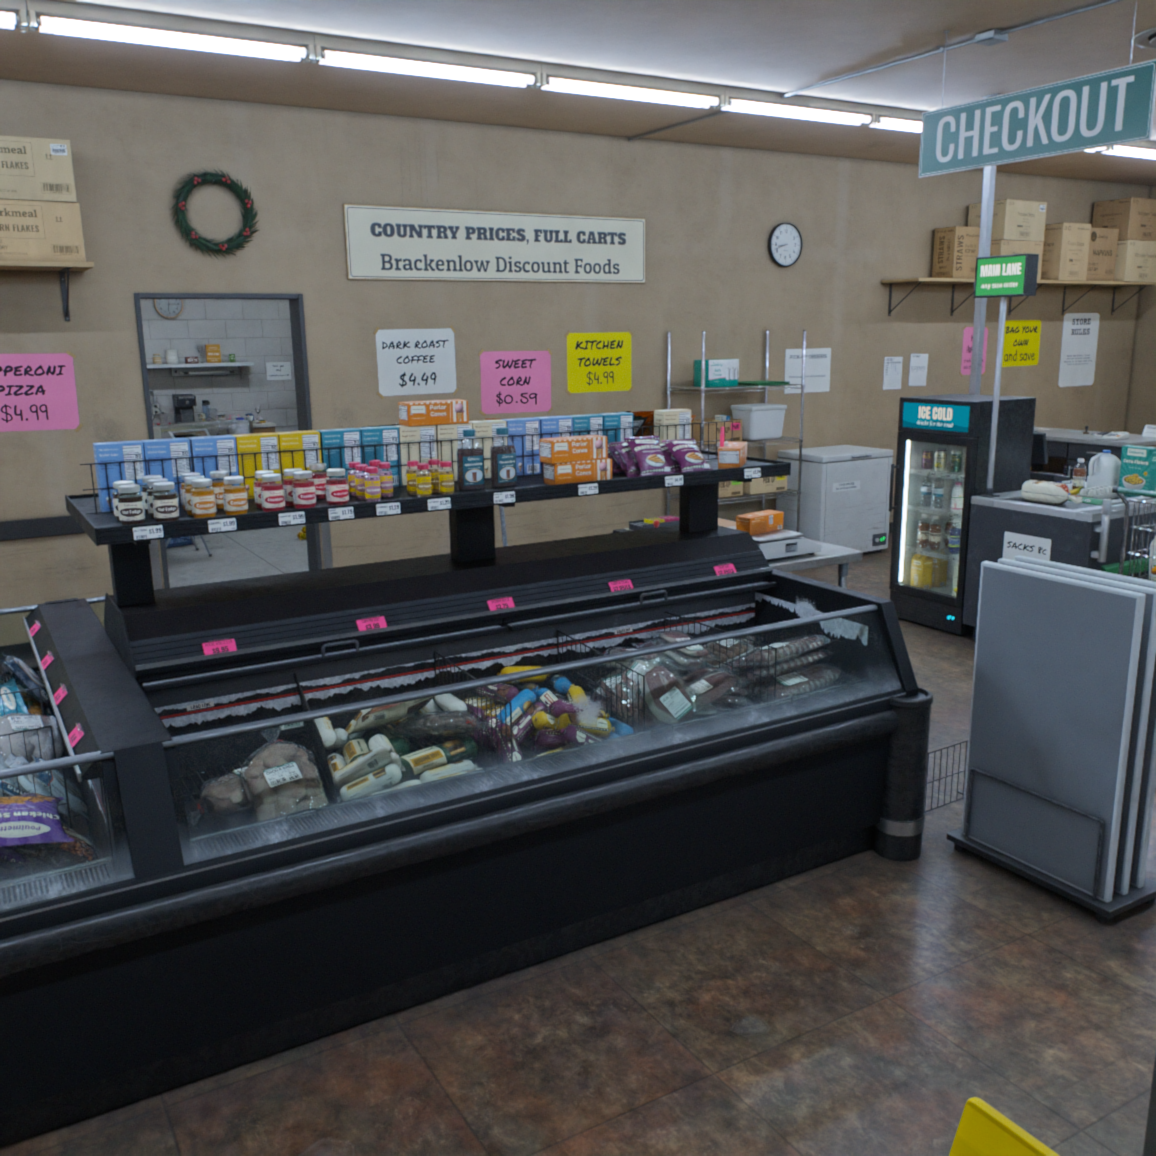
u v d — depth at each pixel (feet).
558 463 11.963
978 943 10.799
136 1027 8.420
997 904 11.522
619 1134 8.297
